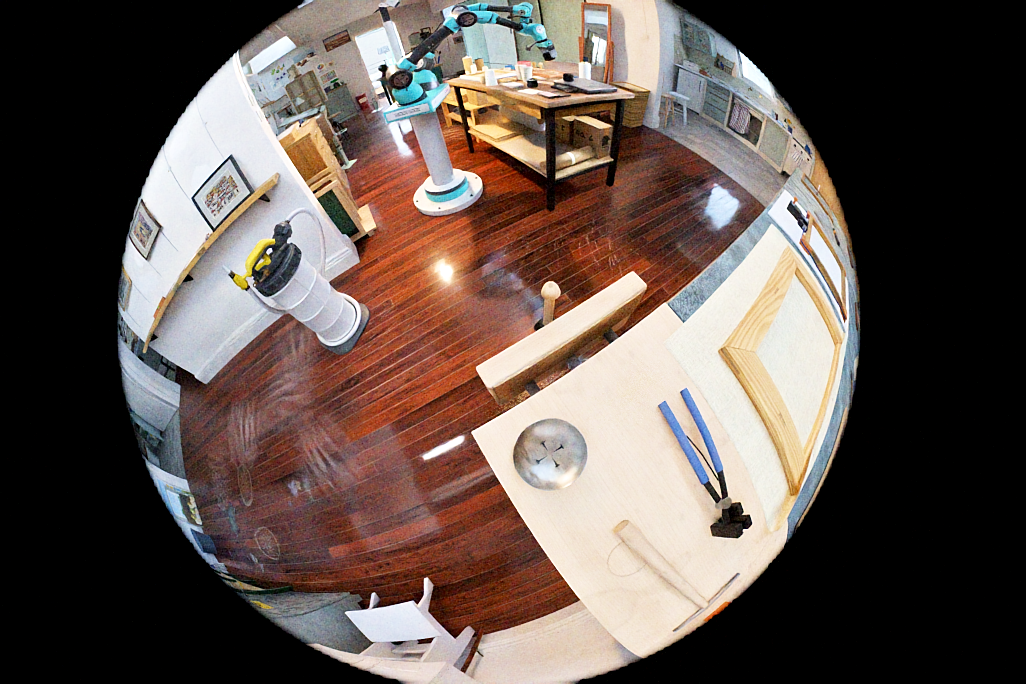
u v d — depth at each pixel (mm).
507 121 1983
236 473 1065
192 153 476
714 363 259
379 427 1146
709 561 140
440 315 1383
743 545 128
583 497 225
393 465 1052
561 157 1402
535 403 282
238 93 453
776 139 1413
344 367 1327
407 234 1742
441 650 379
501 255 1513
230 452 1144
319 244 1442
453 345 1291
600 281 1334
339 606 541
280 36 1035
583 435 257
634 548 174
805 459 131
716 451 195
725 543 145
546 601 663
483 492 955
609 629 126
